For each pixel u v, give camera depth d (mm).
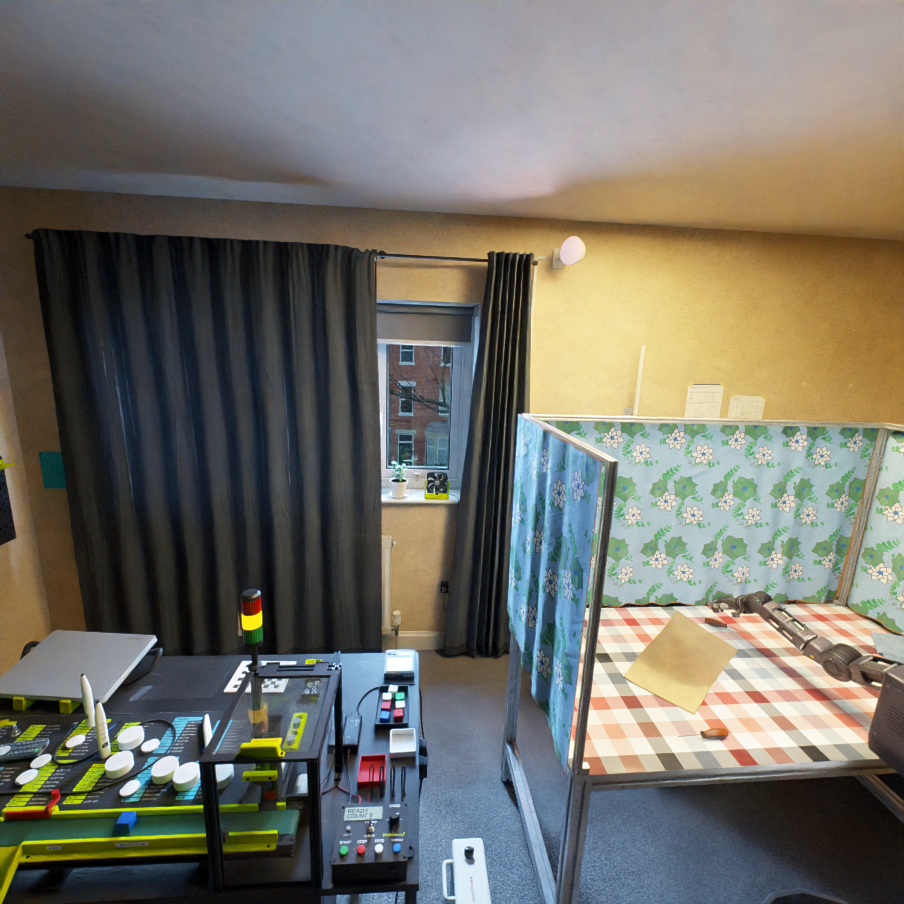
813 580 1928
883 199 1887
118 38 1059
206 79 1209
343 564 2509
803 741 1228
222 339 2201
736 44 1003
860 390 2645
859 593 1878
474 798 1868
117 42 1073
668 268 2416
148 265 2101
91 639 1488
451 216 2285
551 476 1229
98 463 2310
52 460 2390
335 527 2451
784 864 1663
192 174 1891
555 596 1218
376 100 1281
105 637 1497
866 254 2476
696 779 1157
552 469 1222
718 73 1106
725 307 2483
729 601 1661
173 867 922
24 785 1075
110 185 2061
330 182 1924
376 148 1585
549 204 2100
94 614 2478
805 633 1420
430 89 1218
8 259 2185
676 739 1219
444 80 1175
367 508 2452
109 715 1285
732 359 2549
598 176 1757
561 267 2365
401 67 1128
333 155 1655
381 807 1004
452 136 1477
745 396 2601
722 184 1791
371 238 2280
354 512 2472
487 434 2399
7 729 1227
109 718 1275
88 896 868
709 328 2502
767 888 1585
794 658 1575
